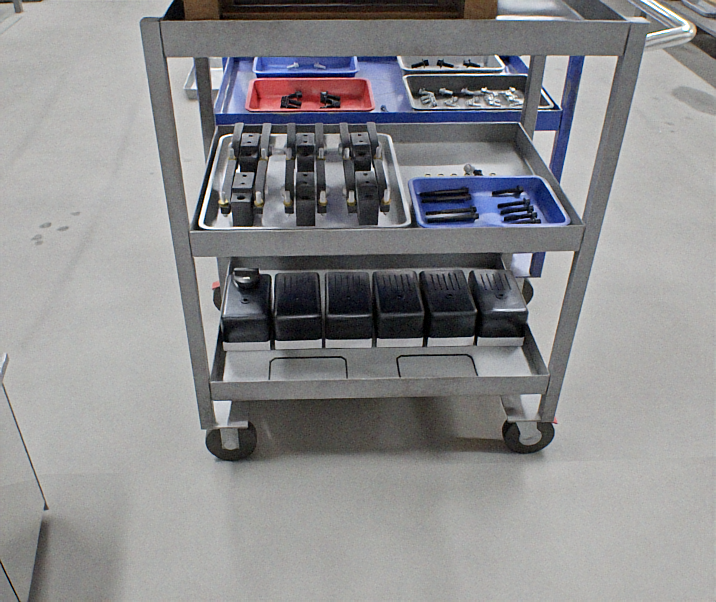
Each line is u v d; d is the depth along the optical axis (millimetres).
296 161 1364
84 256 2028
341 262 1601
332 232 1076
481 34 916
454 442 1456
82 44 3719
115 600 1167
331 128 1418
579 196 2343
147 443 1450
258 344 1369
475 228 1082
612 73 3376
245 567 1220
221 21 895
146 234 2130
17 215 2221
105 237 2114
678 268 1992
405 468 1399
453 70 1694
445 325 1351
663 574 1208
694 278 1952
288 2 1139
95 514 1308
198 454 1427
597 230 1092
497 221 1174
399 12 974
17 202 2291
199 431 1478
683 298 1874
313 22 900
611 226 2182
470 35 916
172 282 1924
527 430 1386
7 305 1834
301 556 1238
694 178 2461
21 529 1131
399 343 1380
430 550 1249
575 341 1726
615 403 1552
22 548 1125
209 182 1224
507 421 1402
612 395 1572
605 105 3026
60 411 1524
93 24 4041
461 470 1396
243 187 1139
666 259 2030
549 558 1237
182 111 2942
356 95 1647
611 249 2073
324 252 1096
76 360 1660
